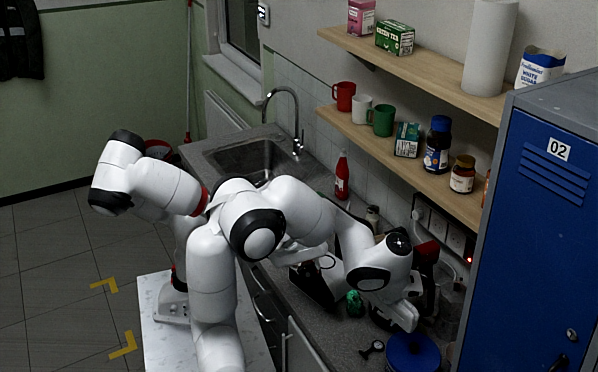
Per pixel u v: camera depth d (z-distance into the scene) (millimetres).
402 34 1665
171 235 3666
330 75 2371
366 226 1356
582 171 868
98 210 1324
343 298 1814
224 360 1121
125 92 4082
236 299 1147
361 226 1345
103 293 3176
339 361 1586
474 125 1655
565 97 945
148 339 1680
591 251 888
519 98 948
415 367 1457
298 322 1752
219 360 1121
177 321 1733
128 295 3163
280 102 2899
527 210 987
